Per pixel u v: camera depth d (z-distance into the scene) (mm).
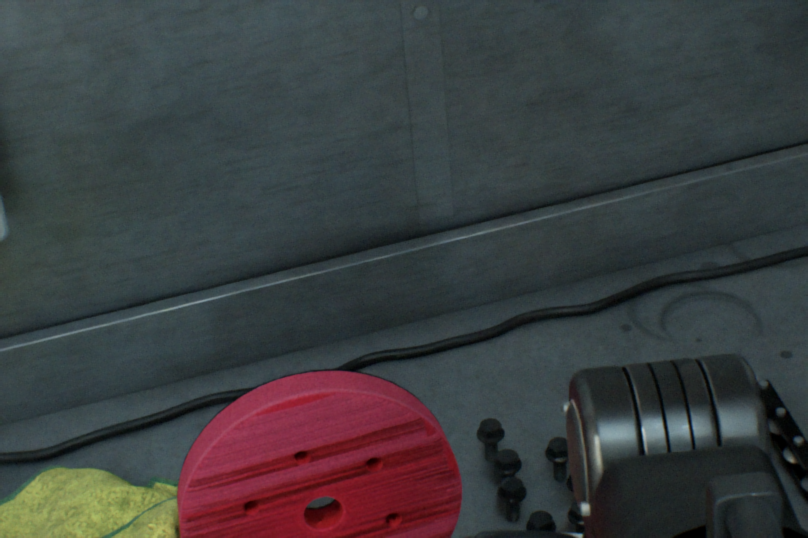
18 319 1164
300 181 1168
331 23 1111
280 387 956
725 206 1265
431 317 1243
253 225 1177
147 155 1124
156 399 1196
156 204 1146
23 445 1169
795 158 1259
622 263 1266
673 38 1192
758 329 1205
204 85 1109
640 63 1195
